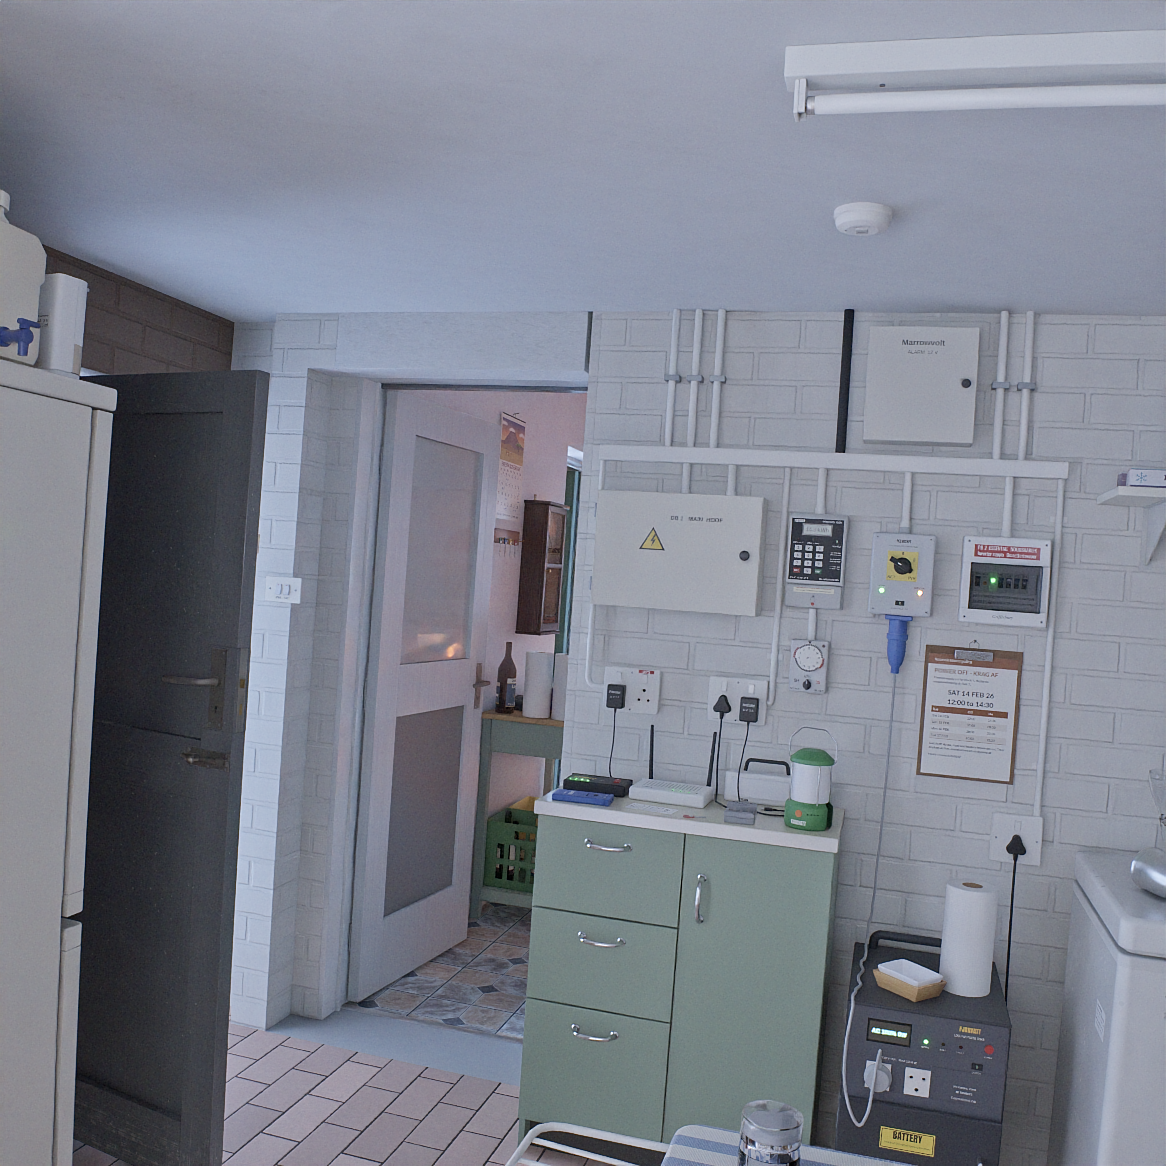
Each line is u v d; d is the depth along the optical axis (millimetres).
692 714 2842
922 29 1333
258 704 3204
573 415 5370
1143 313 2531
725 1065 2460
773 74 1488
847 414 2718
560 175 1937
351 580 3298
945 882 2659
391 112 1707
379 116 1725
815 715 2754
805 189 1918
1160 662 2531
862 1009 2242
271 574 3198
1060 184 1794
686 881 2492
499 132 1760
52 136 1884
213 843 2302
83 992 2497
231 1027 3187
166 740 2370
